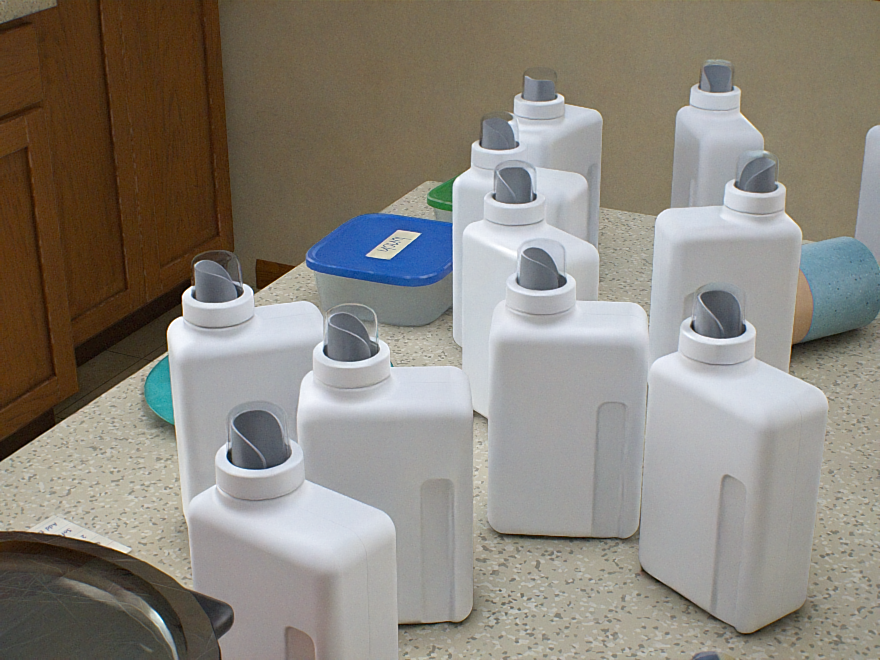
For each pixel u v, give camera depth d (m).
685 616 0.938
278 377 0.960
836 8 2.855
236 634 0.784
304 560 0.730
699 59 3.016
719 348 0.884
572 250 1.077
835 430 1.154
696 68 3.026
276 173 3.593
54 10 2.918
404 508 0.891
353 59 3.378
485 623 0.933
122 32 3.116
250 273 3.746
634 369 0.958
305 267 1.459
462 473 0.883
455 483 0.885
